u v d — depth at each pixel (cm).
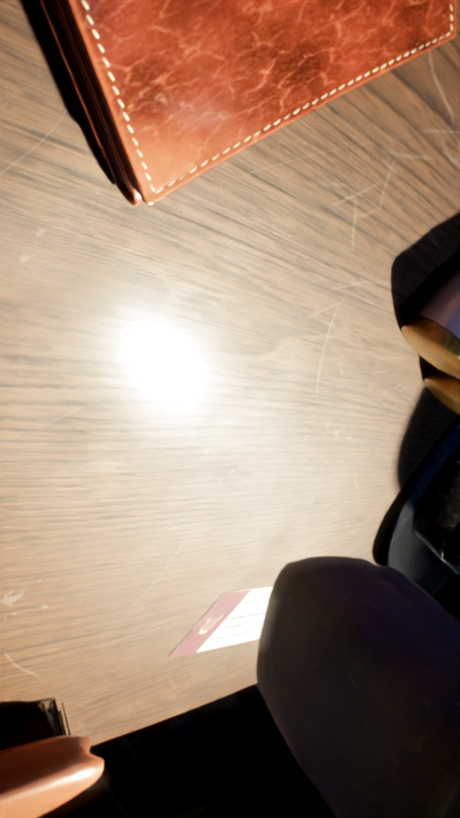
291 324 22.9
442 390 31.7
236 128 13.8
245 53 12.6
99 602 27.1
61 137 13.3
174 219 16.7
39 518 21.0
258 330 22.0
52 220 14.5
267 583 38.0
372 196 21.2
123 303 17.5
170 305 18.7
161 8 10.8
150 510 24.9
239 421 24.8
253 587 37.0
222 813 218.3
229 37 12.1
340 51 14.0
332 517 37.6
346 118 18.1
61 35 11.4
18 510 20.1
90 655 29.9
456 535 44.9
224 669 44.4
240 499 28.9
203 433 23.8
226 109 13.3
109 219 15.5
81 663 29.9
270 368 23.9
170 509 25.7
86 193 14.6
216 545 30.4
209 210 17.3
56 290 15.8
